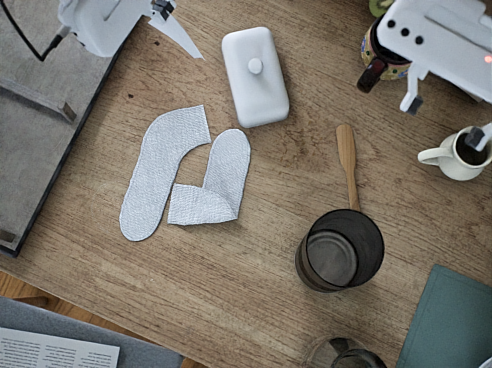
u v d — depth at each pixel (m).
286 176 1.147
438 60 0.670
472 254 1.128
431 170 1.151
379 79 1.136
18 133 1.127
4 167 1.117
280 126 1.161
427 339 1.101
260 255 1.123
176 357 1.376
